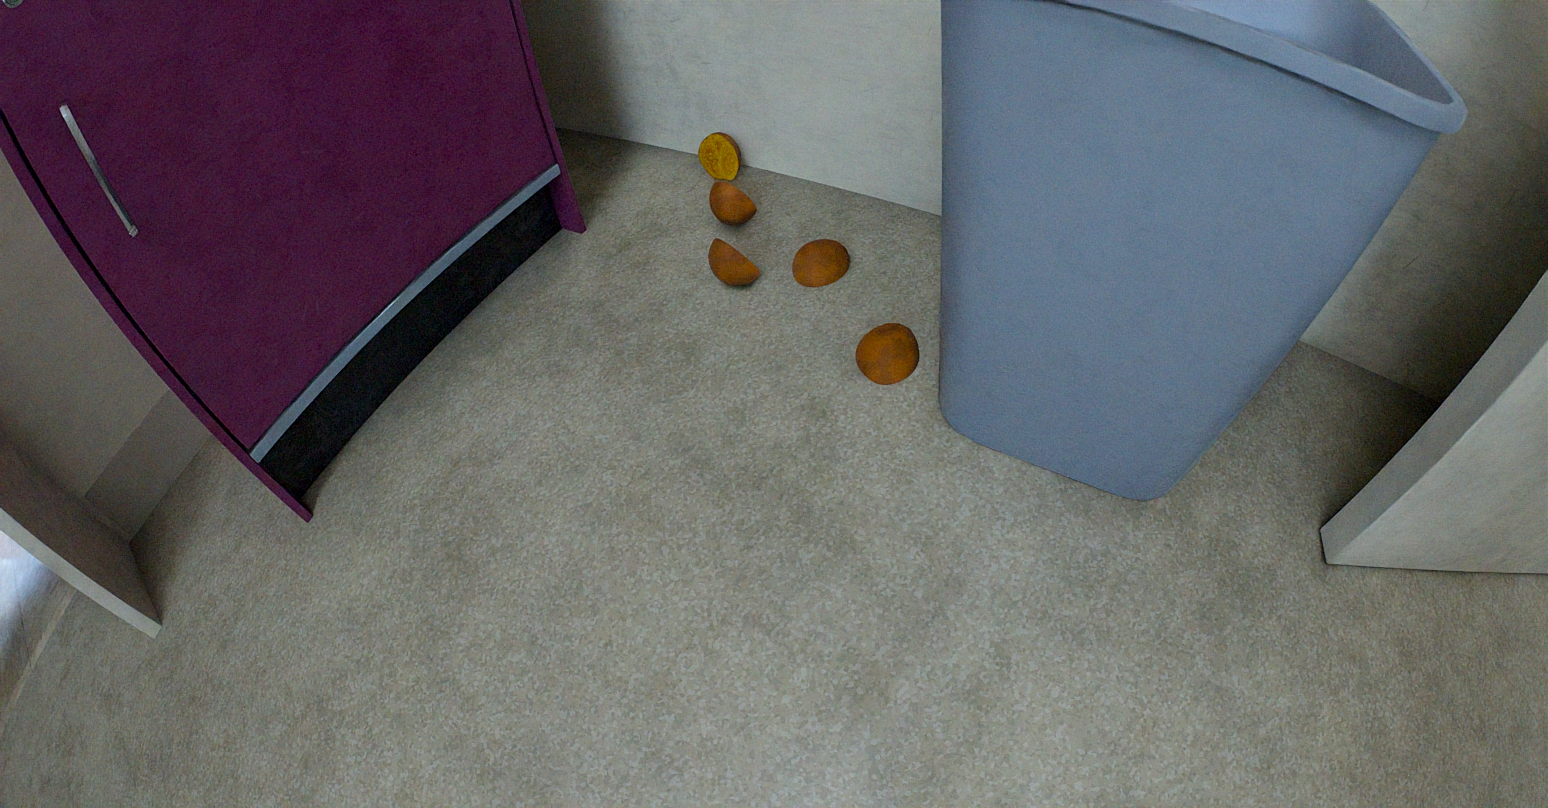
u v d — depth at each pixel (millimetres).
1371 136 236
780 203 839
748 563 516
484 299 723
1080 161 332
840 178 851
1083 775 404
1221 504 550
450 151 560
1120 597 496
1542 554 429
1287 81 241
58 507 317
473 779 380
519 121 631
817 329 688
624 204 845
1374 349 642
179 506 498
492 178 628
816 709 440
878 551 525
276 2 316
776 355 663
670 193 860
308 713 386
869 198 848
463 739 400
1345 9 378
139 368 449
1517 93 365
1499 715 378
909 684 453
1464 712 389
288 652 418
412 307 619
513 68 591
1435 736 381
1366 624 461
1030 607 492
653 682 447
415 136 512
